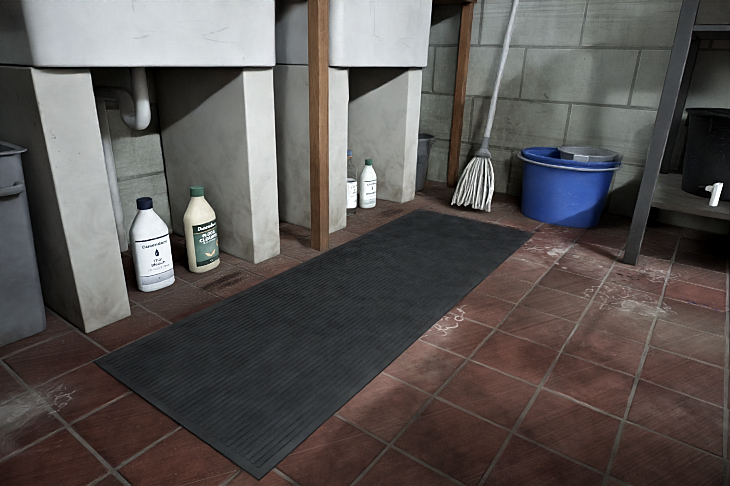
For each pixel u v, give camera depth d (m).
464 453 0.784
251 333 1.099
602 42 1.898
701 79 1.742
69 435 0.798
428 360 1.028
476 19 2.168
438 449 0.791
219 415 0.847
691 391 0.947
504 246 1.655
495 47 2.154
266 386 0.923
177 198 1.630
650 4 1.771
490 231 1.798
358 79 2.079
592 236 1.792
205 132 1.438
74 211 1.003
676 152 1.853
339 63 1.527
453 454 0.782
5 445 0.772
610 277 1.450
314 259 1.512
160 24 1.022
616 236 1.799
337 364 0.998
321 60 1.376
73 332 1.093
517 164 2.242
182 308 1.210
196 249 1.373
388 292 1.309
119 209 1.489
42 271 1.149
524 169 1.965
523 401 0.909
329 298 1.268
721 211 1.370
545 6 1.984
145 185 1.589
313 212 1.552
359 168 2.211
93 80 1.382
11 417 0.832
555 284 1.395
